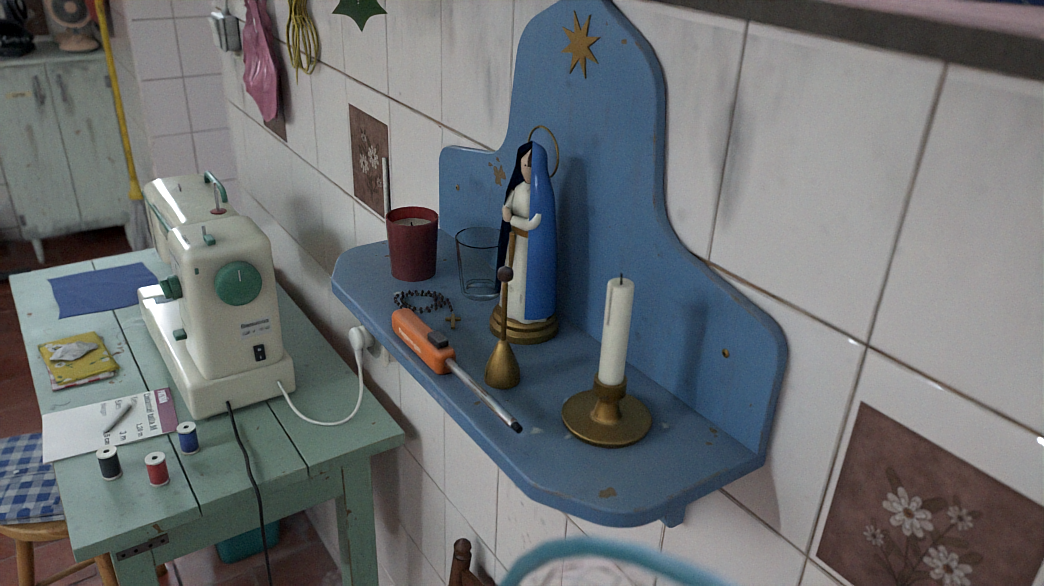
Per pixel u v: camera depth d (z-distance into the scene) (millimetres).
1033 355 463
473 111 925
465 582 1192
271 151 1636
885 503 573
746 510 699
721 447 658
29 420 2469
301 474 1195
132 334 1507
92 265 1756
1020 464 484
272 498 1248
